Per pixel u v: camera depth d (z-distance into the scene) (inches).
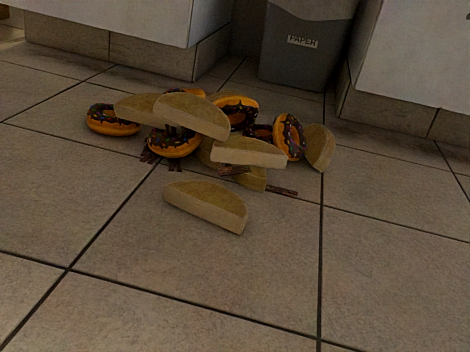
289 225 26.75
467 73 38.81
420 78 39.65
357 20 54.05
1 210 22.88
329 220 28.20
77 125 33.34
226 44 61.22
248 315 19.69
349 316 20.90
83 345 16.80
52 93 37.85
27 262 20.03
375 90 40.78
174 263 21.77
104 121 32.00
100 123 31.98
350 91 45.34
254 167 30.31
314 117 45.66
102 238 22.42
